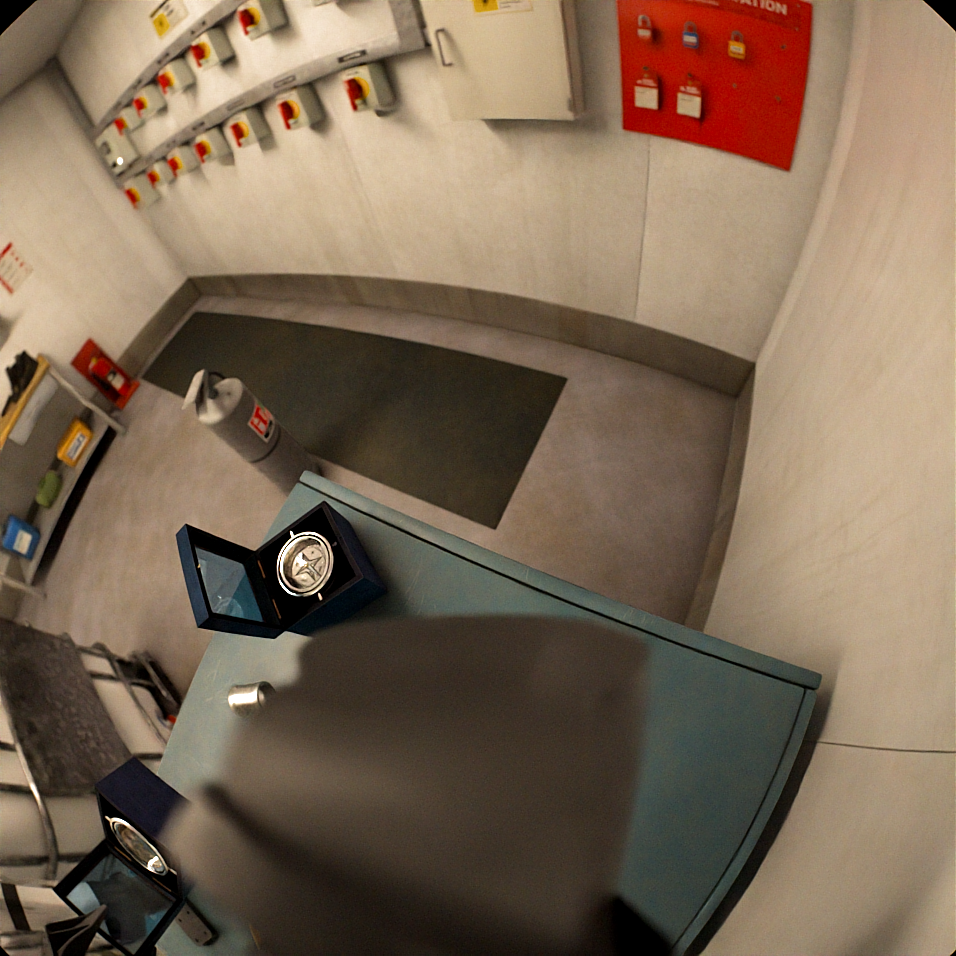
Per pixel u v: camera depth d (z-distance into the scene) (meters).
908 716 0.190
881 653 0.276
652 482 1.492
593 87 0.757
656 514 1.437
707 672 0.344
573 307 1.627
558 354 1.831
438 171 1.253
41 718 0.581
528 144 1.028
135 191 1.603
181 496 1.888
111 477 2.125
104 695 0.975
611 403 1.671
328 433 1.854
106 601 1.695
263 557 0.417
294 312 2.385
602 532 1.446
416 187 1.357
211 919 0.257
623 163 0.957
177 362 2.490
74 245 1.616
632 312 1.500
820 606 0.458
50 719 0.613
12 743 0.424
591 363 1.780
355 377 1.980
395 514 0.477
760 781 0.279
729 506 1.232
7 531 1.553
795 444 0.767
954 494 0.221
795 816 0.269
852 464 0.477
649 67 0.620
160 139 1.294
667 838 0.276
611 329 1.634
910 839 0.102
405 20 0.635
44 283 1.525
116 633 1.594
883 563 0.331
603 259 1.341
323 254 1.944
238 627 0.317
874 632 0.304
